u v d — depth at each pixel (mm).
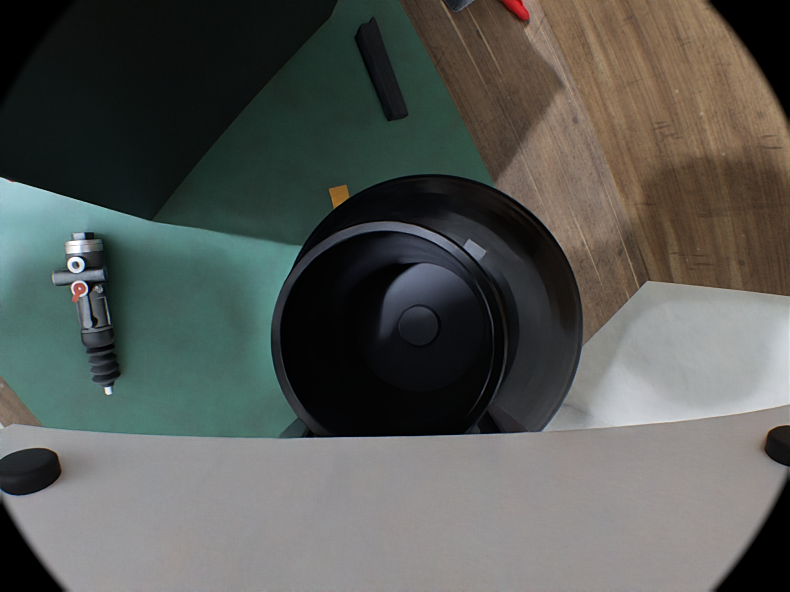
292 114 285
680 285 450
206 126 220
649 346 561
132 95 117
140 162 166
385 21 301
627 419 729
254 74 228
